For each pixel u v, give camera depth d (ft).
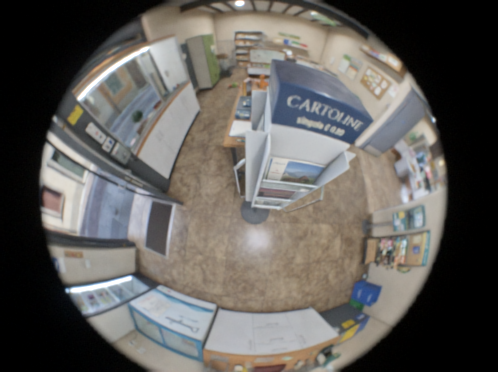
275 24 4.023
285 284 4.304
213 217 5.396
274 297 4.098
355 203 5.360
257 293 4.217
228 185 5.863
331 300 3.622
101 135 1.490
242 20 3.884
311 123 0.478
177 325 1.836
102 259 2.094
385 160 6.502
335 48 3.705
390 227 3.025
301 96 0.355
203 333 1.837
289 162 0.834
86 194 6.013
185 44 3.602
